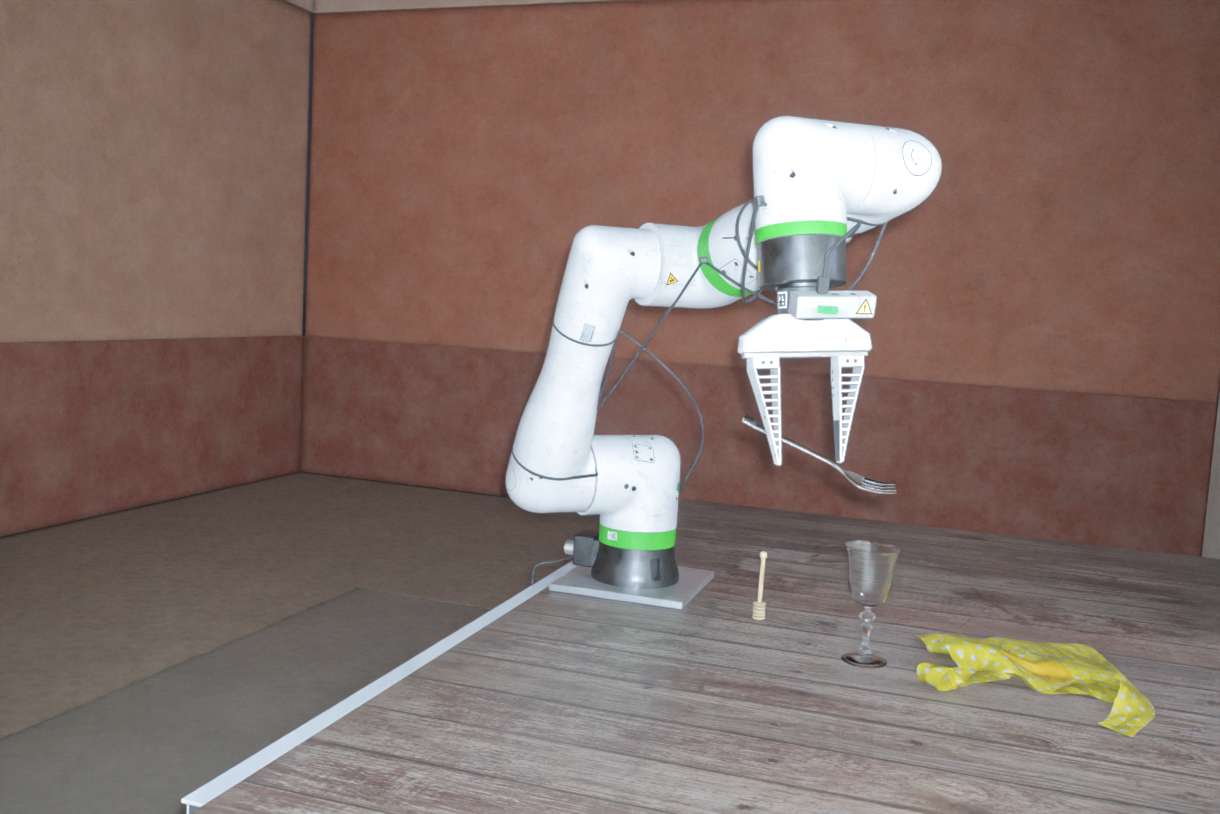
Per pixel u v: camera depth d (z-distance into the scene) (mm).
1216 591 2115
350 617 4167
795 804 1110
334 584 4582
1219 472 3333
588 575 1925
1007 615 1862
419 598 4471
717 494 6277
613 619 1715
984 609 1893
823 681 1482
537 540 5604
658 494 1856
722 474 6258
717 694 1411
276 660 3653
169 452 6055
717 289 1616
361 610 4264
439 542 5443
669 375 6322
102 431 5584
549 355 1690
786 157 1211
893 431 5918
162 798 2649
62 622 3900
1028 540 2507
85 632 3806
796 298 1157
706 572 1992
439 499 6553
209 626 3944
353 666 3635
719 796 1119
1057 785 1190
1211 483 3436
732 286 1590
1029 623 1821
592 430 1762
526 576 4880
